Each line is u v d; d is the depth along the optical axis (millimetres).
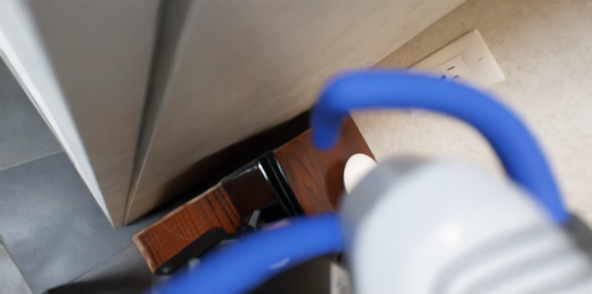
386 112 399
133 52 55
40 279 736
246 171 203
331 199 336
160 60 67
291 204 202
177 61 61
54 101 68
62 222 793
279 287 70
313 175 331
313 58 131
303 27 84
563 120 270
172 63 63
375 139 434
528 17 256
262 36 73
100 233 833
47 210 784
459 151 349
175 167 222
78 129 74
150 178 202
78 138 80
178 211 226
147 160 139
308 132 351
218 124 154
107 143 95
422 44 326
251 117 198
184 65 64
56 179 816
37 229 761
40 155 815
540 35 256
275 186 205
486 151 327
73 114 65
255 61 89
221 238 161
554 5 243
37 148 816
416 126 376
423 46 326
